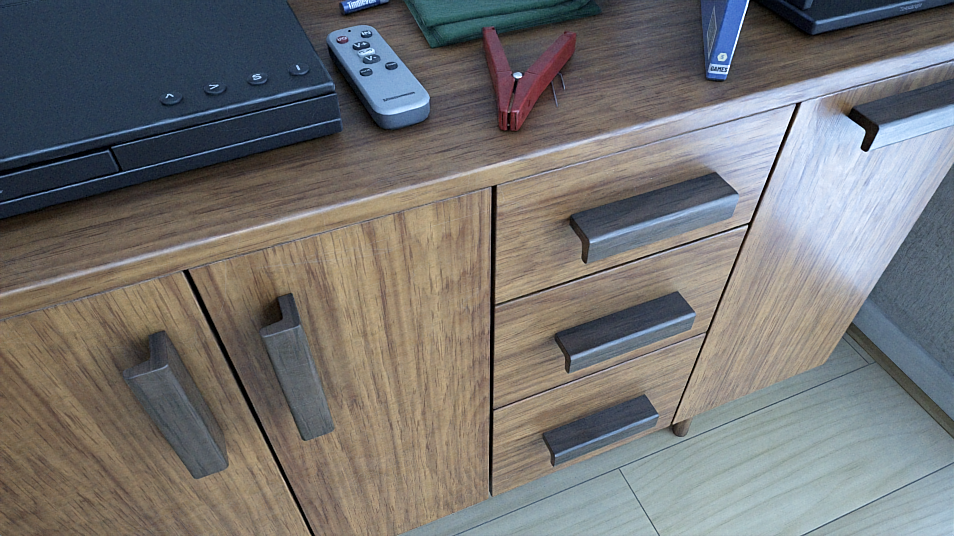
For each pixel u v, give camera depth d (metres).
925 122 0.533
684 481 1.010
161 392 0.406
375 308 0.475
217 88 0.402
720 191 0.505
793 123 0.517
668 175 0.501
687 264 0.598
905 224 0.714
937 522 0.963
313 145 0.435
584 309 0.583
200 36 0.451
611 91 0.476
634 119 0.451
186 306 0.407
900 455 1.036
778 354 0.826
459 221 0.448
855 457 1.034
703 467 1.025
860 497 0.990
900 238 0.733
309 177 0.412
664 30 0.537
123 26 0.462
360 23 0.551
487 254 0.483
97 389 0.425
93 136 0.373
